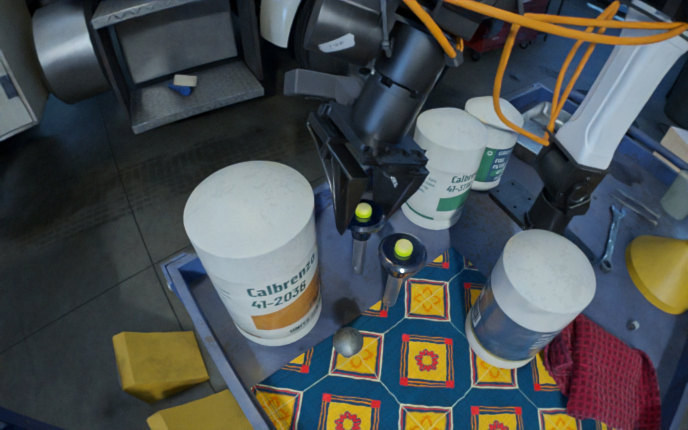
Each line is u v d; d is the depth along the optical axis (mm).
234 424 975
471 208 518
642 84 275
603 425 305
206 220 246
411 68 260
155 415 846
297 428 314
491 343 331
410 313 402
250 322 323
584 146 342
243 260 240
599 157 346
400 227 489
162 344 1081
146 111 1379
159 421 837
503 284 287
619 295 418
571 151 362
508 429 311
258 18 1915
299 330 361
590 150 340
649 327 383
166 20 1363
